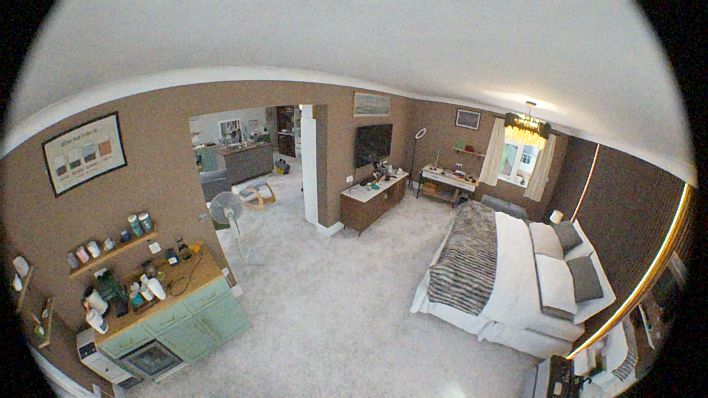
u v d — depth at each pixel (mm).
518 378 998
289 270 2515
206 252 1471
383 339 1697
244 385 1136
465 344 1531
